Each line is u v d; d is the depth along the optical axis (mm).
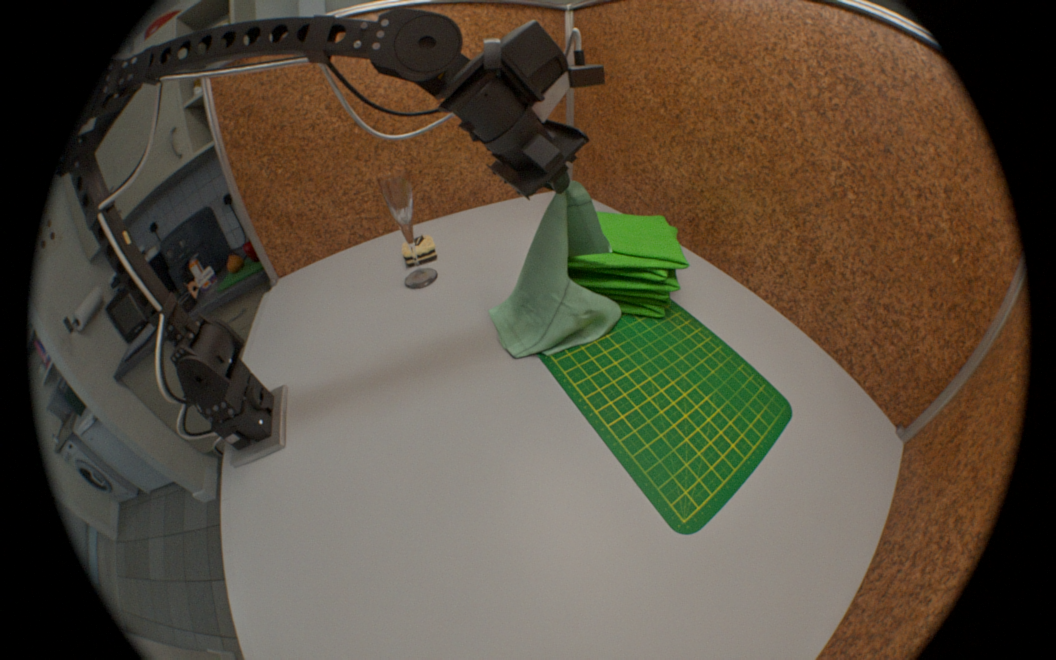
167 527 609
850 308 339
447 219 852
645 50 473
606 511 281
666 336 461
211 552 660
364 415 374
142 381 539
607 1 442
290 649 129
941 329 147
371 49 135
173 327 177
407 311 535
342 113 523
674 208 667
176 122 325
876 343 295
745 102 363
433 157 736
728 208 528
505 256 662
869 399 317
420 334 488
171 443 712
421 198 800
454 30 149
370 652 158
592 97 710
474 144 767
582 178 939
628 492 294
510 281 589
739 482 279
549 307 419
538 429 359
